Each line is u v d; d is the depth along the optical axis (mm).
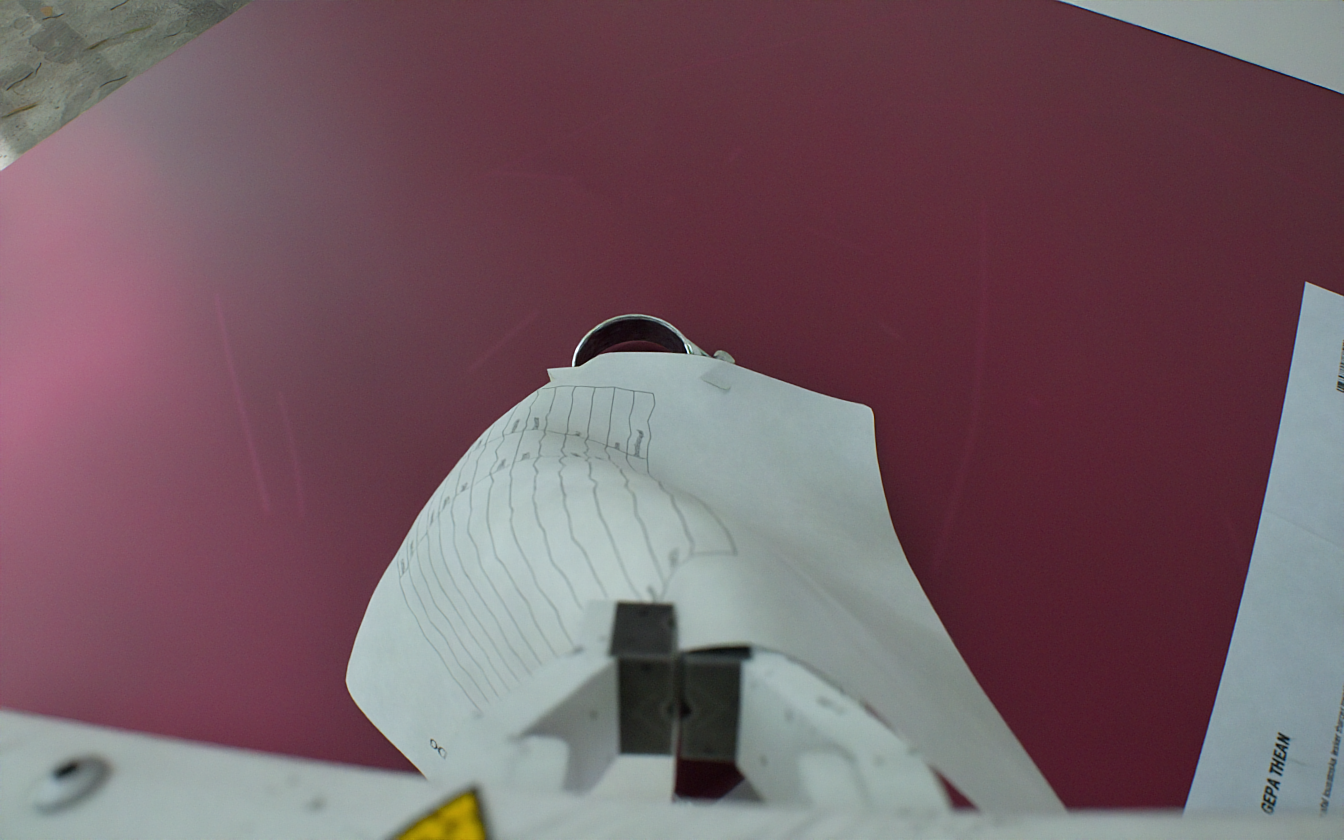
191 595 269
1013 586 227
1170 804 185
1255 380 252
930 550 238
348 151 413
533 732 66
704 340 301
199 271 375
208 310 357
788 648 80
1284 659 199
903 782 55
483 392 302
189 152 444
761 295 309
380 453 293
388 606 214
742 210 339
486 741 63
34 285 395
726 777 188
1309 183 301
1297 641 201
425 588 193
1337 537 216
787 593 97
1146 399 255
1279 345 258
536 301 325
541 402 255
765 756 74
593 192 360
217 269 373
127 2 2337
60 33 2298
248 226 389
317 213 385
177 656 255
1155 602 216
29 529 298
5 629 271
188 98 486
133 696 249
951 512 245
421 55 462
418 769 223
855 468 251
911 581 201
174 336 350
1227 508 228
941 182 332
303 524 280
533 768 59
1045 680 210
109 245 403
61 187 450
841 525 223
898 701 95
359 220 376
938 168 337
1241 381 253
